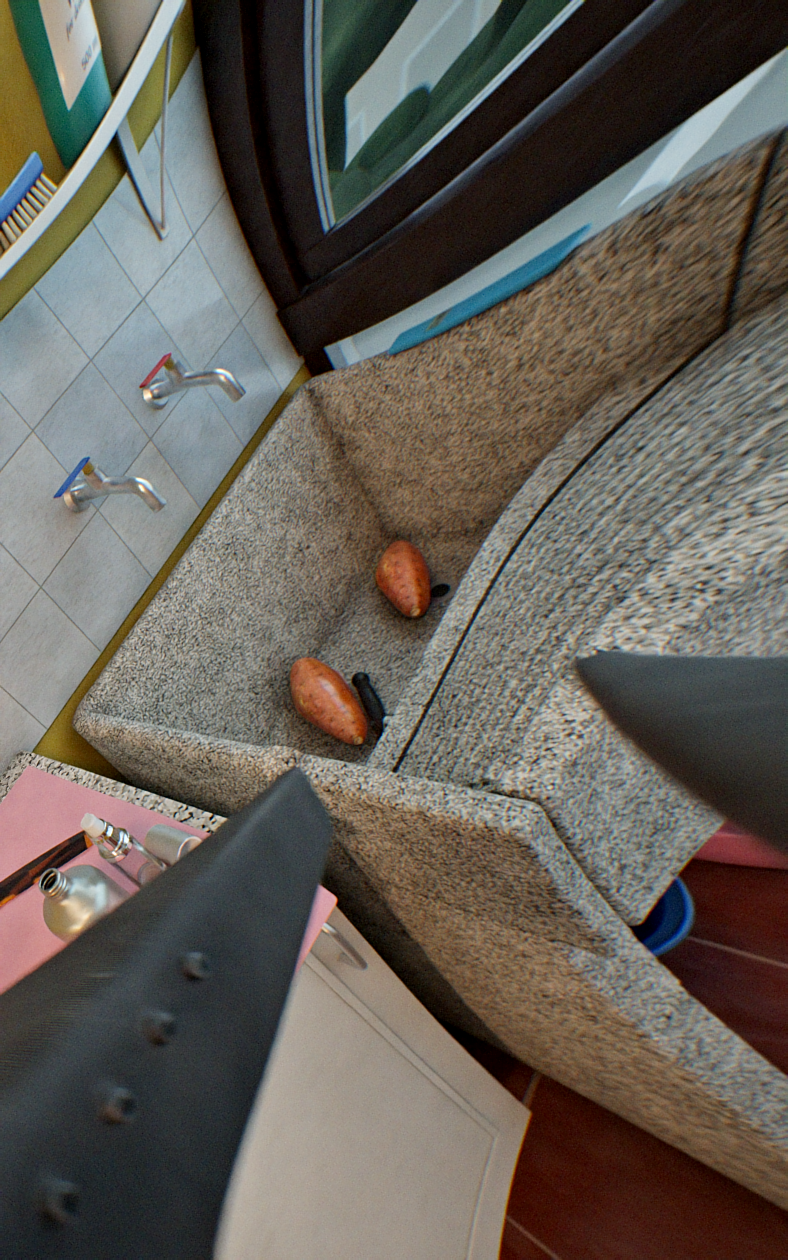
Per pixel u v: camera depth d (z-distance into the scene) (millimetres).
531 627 617
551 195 873
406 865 650
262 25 920
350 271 982
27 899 769
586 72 851
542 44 853
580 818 506
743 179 800
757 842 54
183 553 1082
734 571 515
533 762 495
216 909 72
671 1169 979
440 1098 859
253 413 1099
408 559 1094
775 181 800
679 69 822
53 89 771
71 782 845
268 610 1132
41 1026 54
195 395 1034
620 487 691
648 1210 974
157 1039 56
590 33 845
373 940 972
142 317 963
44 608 962
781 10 804
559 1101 1031
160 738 826
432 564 1148
